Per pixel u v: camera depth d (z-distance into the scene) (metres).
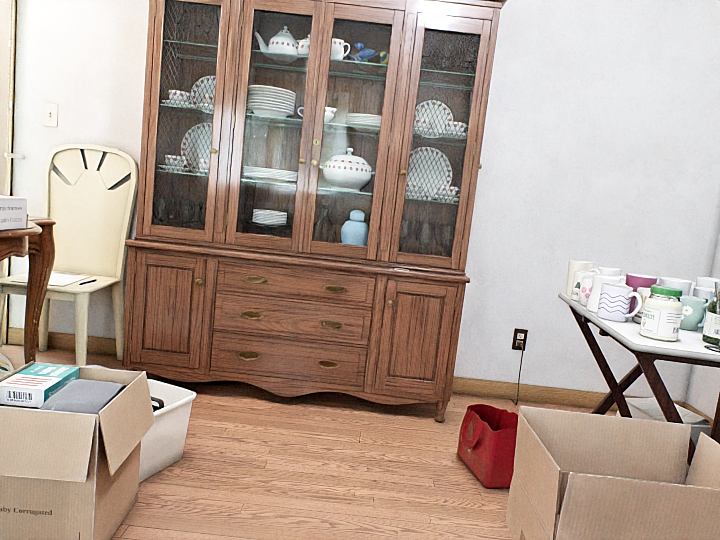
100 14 2.734
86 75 2.773
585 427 1.226
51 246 2.332
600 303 1.578
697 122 2.767
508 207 2.833
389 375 2.503
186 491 1.756
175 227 2.485
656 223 2.835
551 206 2.830
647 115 2.766
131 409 1.499
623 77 2.743
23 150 2.825
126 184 2.799
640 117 2.767
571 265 1.943
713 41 2.716
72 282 2.569
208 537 1.543
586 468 1.226
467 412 2.169
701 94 2.749
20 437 1.299
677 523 0.944
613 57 2.732
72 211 2.804
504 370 2.946
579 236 2.848
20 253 1.965
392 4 2.352
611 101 2.759
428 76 2.395
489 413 2.219
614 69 2.739
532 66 2.742
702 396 2.818
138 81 2.774
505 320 2.910
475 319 2.912
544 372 2.944
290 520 1.664
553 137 2.785
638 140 2.782
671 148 2.785
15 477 1.330
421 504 1.833
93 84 2.778
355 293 2.442
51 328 2.946
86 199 2.802
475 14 2.353
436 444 2.302
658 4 2.697
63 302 2.926
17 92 2.788
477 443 2.051
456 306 2.450
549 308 2.899
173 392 1.991
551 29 2.718
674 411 1.345
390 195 2.450
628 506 0.939
